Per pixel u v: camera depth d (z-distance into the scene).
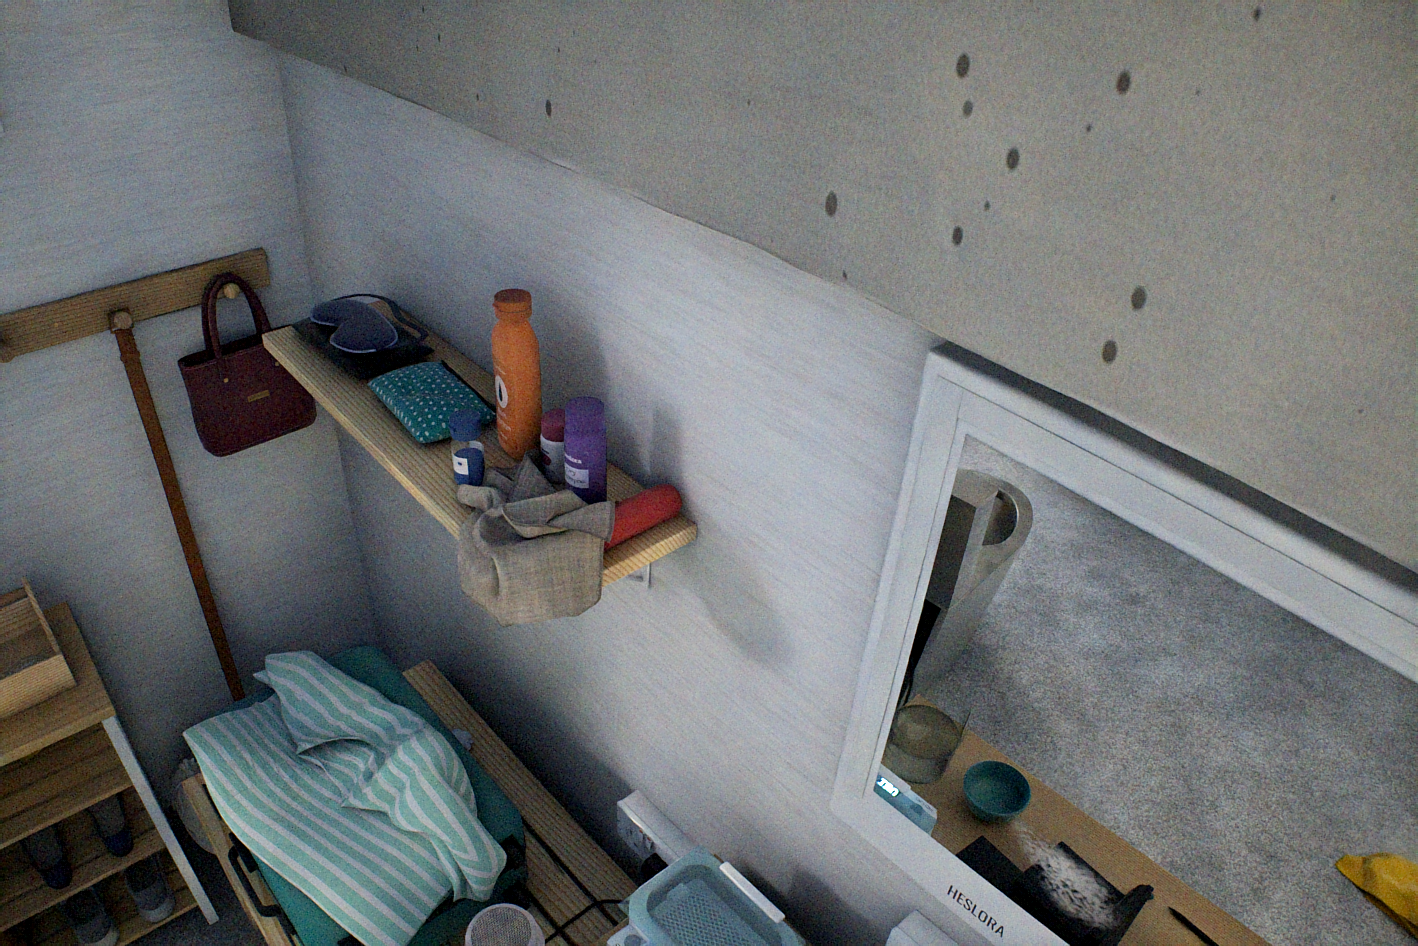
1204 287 0.491
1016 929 0.848
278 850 1.253
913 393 0.766
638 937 1.043
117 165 1.405
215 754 1.323
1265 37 0.422
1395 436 0.441
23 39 1.234
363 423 1.177
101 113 1.353
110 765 1.584
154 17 1.343
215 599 1.896
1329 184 0.425
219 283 1.549
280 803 1.316
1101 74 0.490
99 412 1.560
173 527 1.758
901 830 0.926
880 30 0.583
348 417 1.186
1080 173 0.522
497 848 1.273
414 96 1.055
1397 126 0.393
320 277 1.688
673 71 0.733
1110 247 0.525
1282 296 0.461
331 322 1.307
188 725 1.980
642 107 0.776
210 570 1.858
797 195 0.687
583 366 1.119
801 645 0.998
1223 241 0.475
